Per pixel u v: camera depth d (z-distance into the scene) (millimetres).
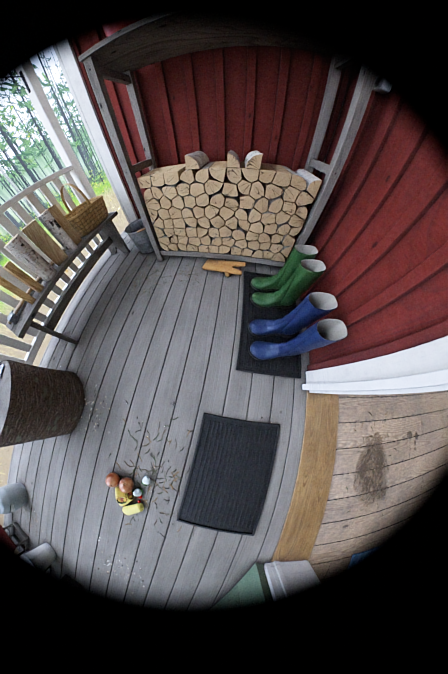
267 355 650
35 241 513
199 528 308
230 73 234
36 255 519
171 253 1075
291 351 568
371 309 305
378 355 257
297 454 437
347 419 453
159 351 791
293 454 442
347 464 337
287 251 796
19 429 295
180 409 628
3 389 313
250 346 704
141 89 323
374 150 171
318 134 336
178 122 496
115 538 258
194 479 446
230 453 491
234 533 272
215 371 703
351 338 394
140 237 1065
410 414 316
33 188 494
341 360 411
